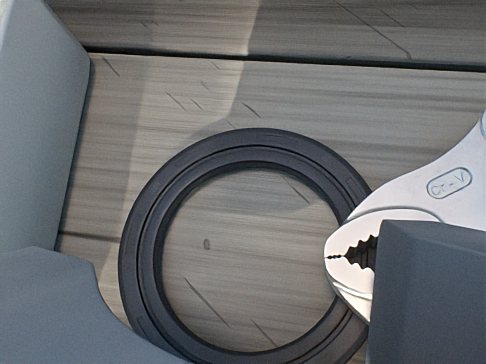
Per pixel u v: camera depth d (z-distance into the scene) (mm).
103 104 212
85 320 61
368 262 168
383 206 160
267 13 212
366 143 188
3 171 162
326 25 205
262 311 176
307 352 163
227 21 214
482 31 193
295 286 177
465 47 192
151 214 188
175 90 208
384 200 160
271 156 185
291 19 209
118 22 223
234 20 213
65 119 195
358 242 158
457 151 162
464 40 193
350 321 164
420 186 160
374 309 129
